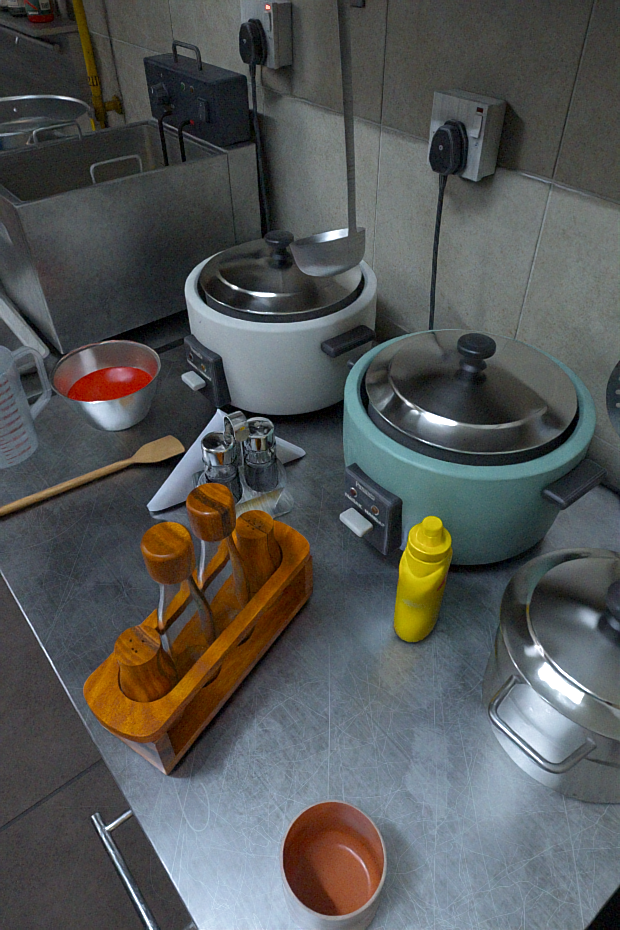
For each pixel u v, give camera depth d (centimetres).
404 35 85.3
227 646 60.5
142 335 117.3
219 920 51.9
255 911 52.3
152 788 59.4
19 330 116.7
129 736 54.8
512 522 69.2
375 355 80.3
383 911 52.2
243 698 65.8
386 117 93.7
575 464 68.4
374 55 90.6
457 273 95.9
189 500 55.9
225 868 54.6
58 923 120.4
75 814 134.3
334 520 83.5
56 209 96.0
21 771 140.8
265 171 122.6
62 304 104.4
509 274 88.6
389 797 58.6
